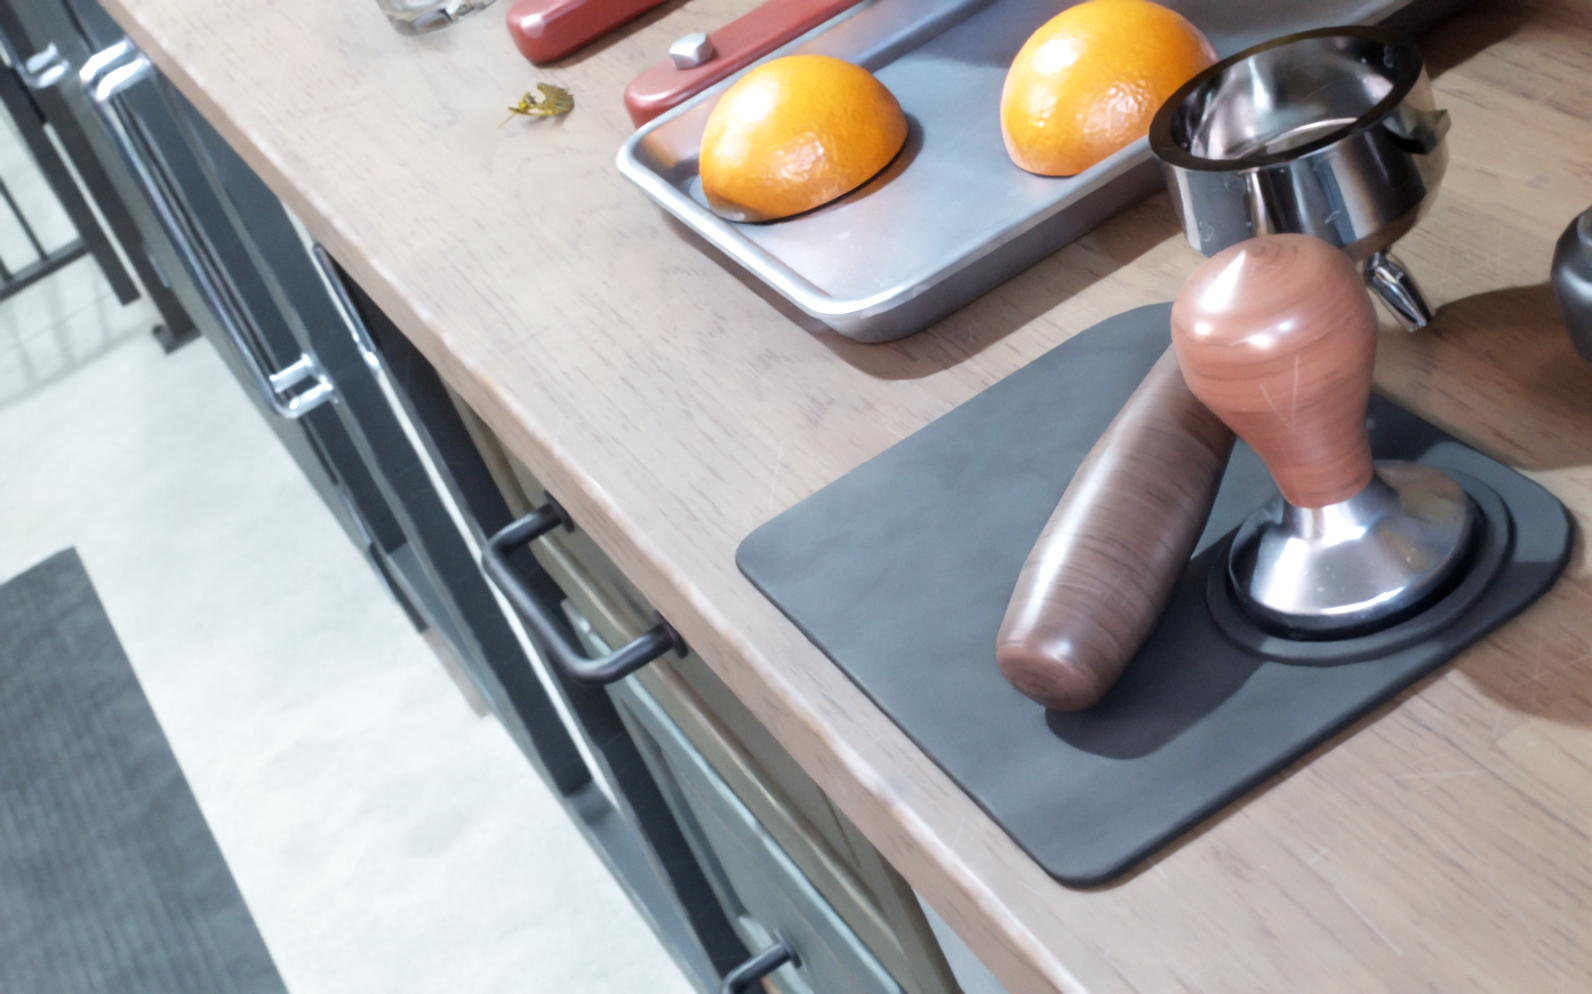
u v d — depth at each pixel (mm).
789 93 928
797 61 942
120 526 3100
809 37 1000
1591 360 667
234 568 2912
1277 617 637
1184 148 722
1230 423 622
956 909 642
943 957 926
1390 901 564
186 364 3408
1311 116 738
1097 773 626
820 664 711
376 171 1116
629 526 807
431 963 2218
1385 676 616
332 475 2354
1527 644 613
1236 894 583
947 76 975
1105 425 746
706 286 916
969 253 818
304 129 1190
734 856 1324
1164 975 571
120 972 2364
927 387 807
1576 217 685
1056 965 586
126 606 2933
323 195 1117
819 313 824
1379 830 582
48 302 3763
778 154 922
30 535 3170
